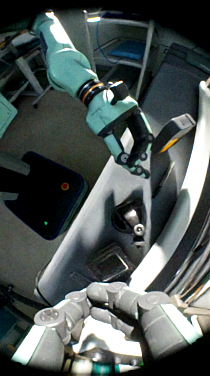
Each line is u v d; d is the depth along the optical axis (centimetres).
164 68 27.0
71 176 66.2
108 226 25.8
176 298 10.3
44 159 70.9
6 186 56.5
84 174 92.1
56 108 105.8
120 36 44.8
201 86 19.5
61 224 64.5
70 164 95.1
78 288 25.1
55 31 10.3
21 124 112.7
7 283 96.1
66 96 105.9
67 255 26.7
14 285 94.1
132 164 19.7
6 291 79.8
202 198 21.7
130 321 5.3
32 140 105.9
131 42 43.4
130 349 9.9
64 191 66.1
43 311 5.8
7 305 78.2
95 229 26.2
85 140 95.2
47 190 67.9
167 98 25.9
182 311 8.5
